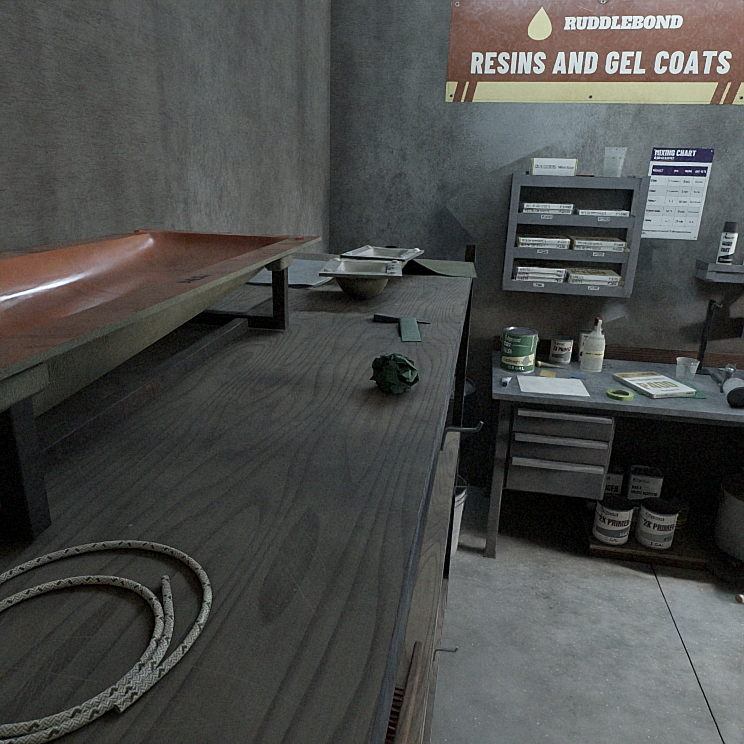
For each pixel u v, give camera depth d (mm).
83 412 696
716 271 2853
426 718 1911
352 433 722
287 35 2429
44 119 1164
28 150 1131
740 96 2781
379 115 3109
